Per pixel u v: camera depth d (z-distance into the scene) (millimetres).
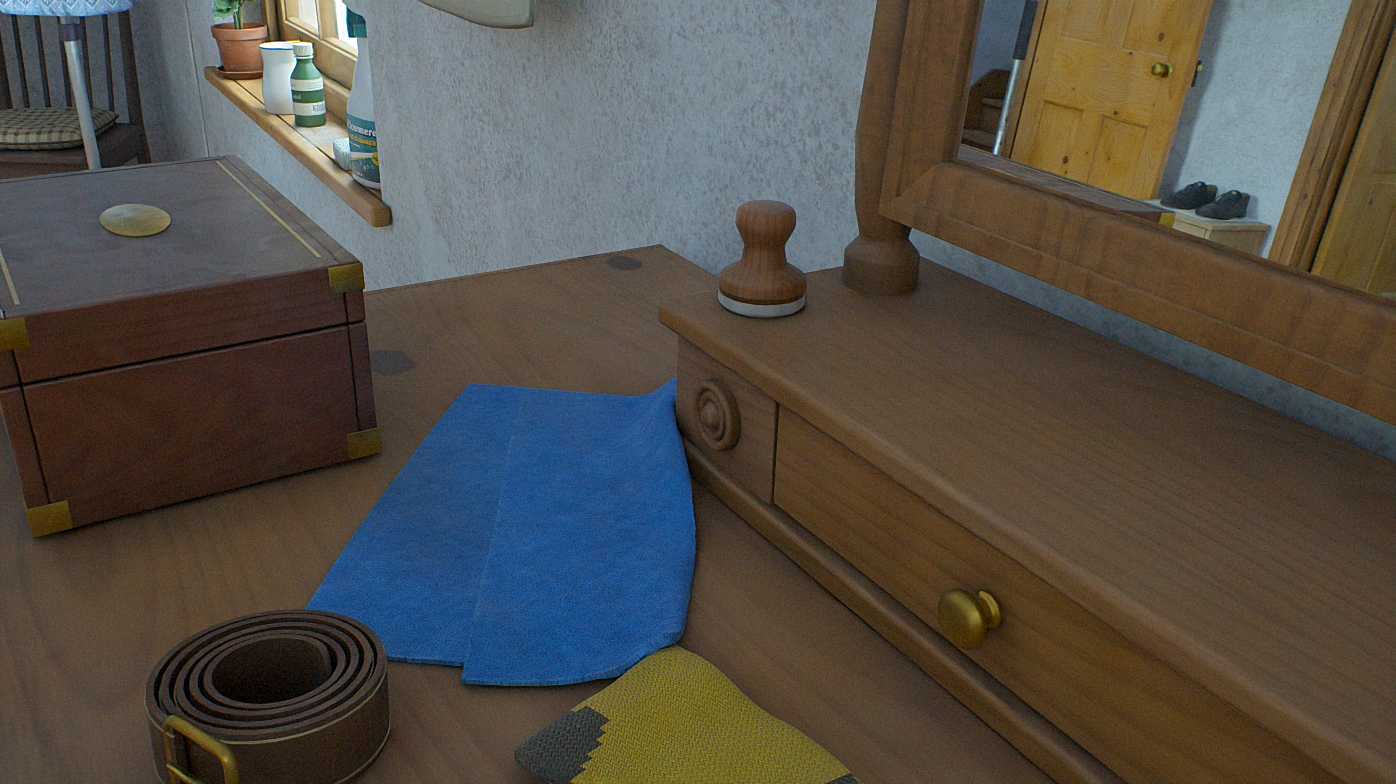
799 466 502
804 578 505
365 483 569
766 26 781
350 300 551
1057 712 395
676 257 888
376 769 396
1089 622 374
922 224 520
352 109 1658
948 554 428
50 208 608
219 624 413
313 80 1989
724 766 377
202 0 2518
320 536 525
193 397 527
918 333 536
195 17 2634
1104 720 377
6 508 539
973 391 480
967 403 470
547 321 764
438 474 574
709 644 462
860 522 472
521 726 417
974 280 604
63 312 484
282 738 365
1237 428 456
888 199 537
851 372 495
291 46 2117
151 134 3428
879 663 454
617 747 383
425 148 1438
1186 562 369
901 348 520
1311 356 376
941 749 412
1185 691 346
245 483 556
